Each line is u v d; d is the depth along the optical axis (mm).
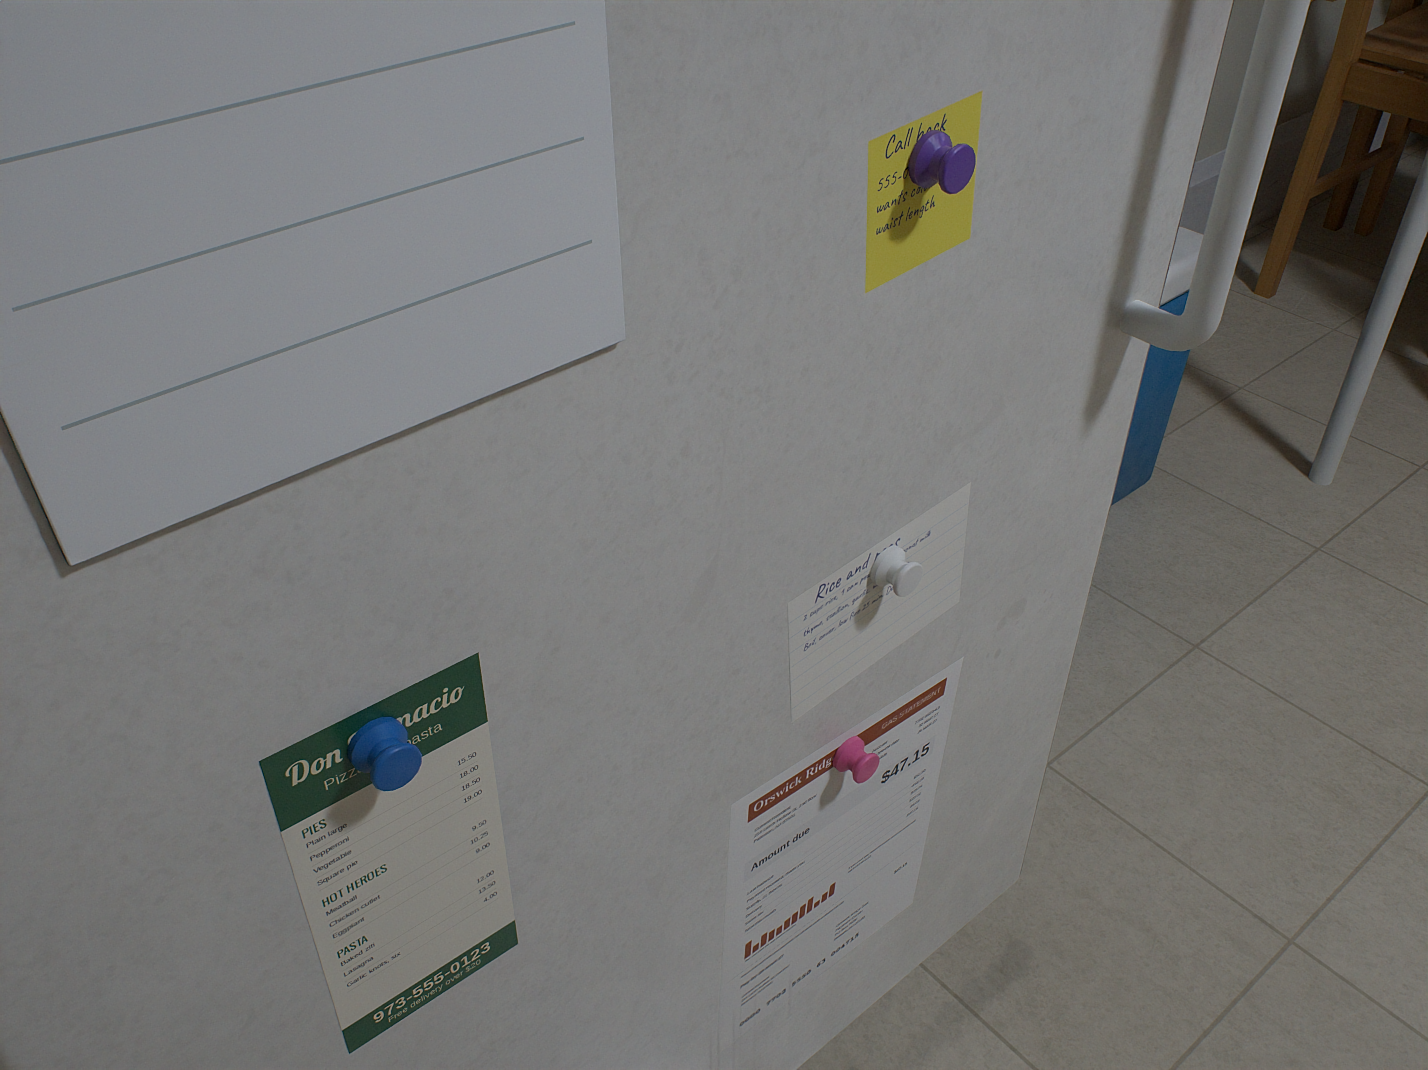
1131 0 611
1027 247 658
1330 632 1584
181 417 384
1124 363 798
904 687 816
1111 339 770
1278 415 1985
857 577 708
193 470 395
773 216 519
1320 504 1798
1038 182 635
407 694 514
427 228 408
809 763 780
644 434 532
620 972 751
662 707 642
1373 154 2338
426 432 454
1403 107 2015
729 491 591
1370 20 2492
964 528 764
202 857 483
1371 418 1975
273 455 412
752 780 743
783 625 681
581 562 546
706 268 508
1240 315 2249
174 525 405
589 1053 775
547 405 487
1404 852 1314
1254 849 1320
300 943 546
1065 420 783
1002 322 677
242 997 538
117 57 323
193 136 345
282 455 414
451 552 492
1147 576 1676
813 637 708
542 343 465
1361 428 1953
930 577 765
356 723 503
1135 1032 1158
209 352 379
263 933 527
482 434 472
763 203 512
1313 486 1833
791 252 537
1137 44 633
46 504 369
